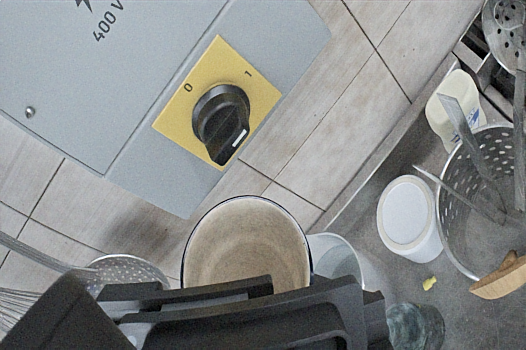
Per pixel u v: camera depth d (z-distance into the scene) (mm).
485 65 485
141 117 263
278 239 225
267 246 232
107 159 263
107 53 235
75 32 220
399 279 462
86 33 224
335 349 123
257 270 254
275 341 108
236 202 214
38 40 211
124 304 133
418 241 400
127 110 256
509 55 278
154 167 285
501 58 283
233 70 281
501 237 395
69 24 217
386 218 444
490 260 391
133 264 339
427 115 419
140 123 267
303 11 290
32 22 205
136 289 143
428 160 523
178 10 246
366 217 546
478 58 488
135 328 117
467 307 382
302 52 305
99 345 52
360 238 535
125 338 63
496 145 363
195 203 319
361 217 552
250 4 268
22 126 224
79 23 219
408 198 437
